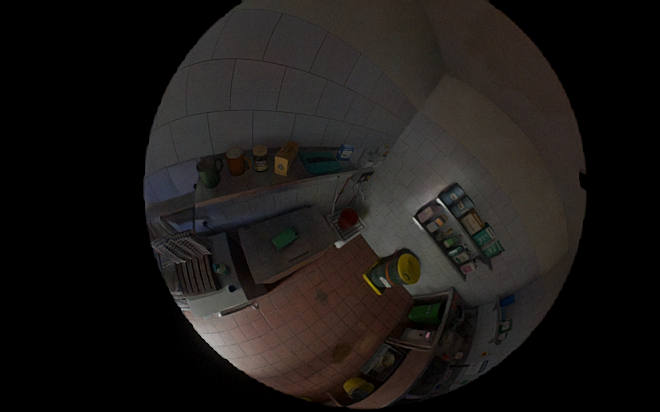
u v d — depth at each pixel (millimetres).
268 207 797
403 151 1363
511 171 644
